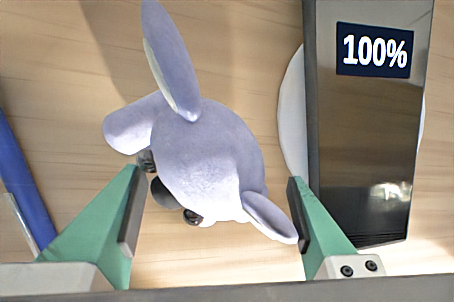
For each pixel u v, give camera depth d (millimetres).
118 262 65
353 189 145
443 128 177
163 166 70
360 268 65
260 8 118
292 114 129
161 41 51
